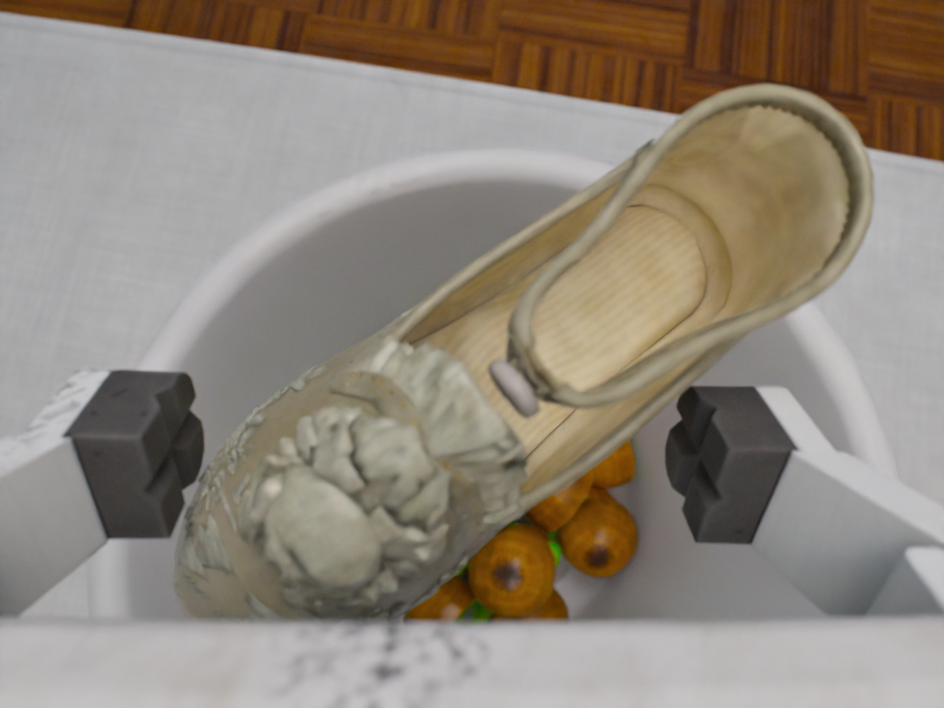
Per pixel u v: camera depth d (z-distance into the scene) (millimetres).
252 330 269
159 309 521
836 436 242
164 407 86
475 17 1525
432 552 70
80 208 536
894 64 1518
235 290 243
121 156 544
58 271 526
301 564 70
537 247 109
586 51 1513
